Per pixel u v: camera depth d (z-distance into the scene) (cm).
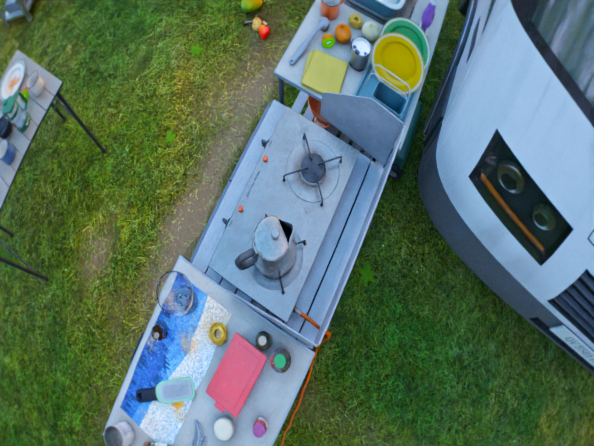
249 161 140.2
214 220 135.2
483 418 178.5
